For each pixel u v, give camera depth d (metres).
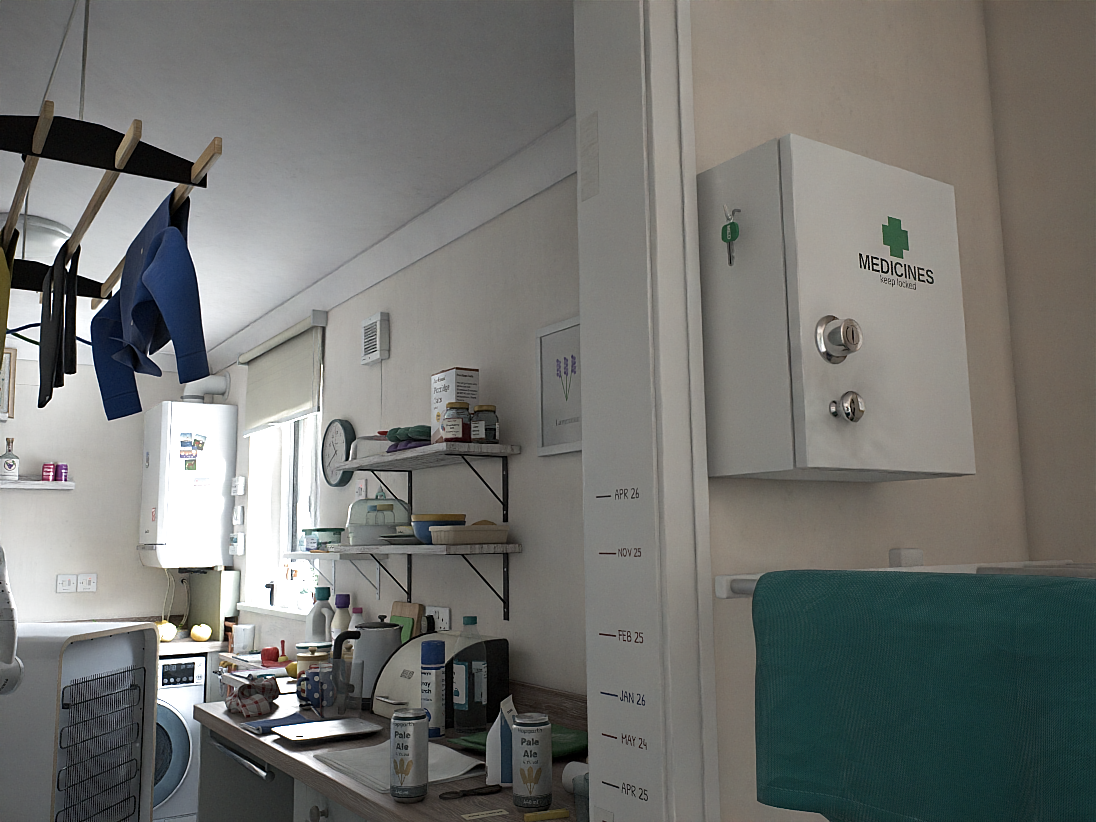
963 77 1.410
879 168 1.033
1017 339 1.385
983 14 1.464
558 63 1.988
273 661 3.714
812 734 0.782
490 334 2.664
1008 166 1.414
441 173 2.574
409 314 3.113
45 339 2.149
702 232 1.055
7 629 2.034
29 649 2.633
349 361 3.519
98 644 2.873
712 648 0.978
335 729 2.197
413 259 3.096
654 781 0.951
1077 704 0.608
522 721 1.587
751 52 1.151
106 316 1.976
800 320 0.931
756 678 0.839
